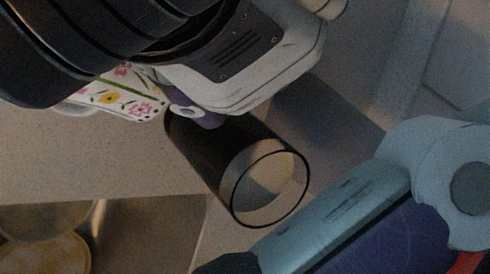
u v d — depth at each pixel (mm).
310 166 833
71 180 811
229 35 336
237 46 376
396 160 136
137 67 698
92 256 1129
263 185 779
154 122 824
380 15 895
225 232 935
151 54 328
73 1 240
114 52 257
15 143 765
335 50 889
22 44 245
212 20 320
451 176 129
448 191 129
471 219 130
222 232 937
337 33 879
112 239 1105
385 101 929
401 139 138
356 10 877
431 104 890
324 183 820
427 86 894
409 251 128
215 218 947
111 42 253
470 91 853
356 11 878
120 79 691
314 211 133
